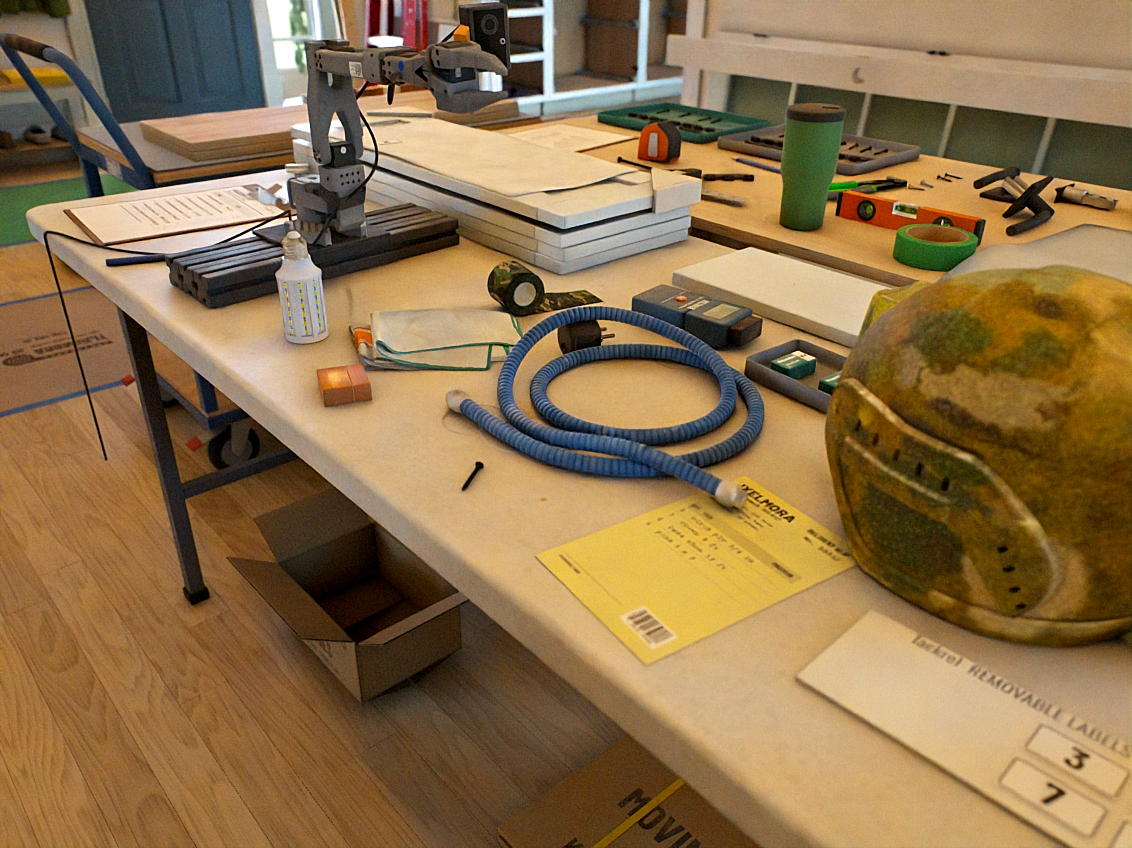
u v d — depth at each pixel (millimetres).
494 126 2318
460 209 1393
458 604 1485
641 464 788
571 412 903
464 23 996
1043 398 565
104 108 1744
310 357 1013
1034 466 567
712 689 576
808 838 489
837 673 584
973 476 585
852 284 1179
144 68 5191
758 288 1164
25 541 1985
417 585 1719
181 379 2242
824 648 610
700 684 579
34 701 1581
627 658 599
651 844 1296
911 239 1236
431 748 1492
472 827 1364
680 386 956
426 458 823
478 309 1089
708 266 1239
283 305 1030
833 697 566
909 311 656
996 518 582
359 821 1372
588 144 1914
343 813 1384
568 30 6998
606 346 1007
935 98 2980
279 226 1287
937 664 592
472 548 704
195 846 1336
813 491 779
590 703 1580
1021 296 606
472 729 1528
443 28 5234
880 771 522
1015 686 576
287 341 1051
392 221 1336
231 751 1486
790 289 1162
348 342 1050
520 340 966
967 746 534
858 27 3447
